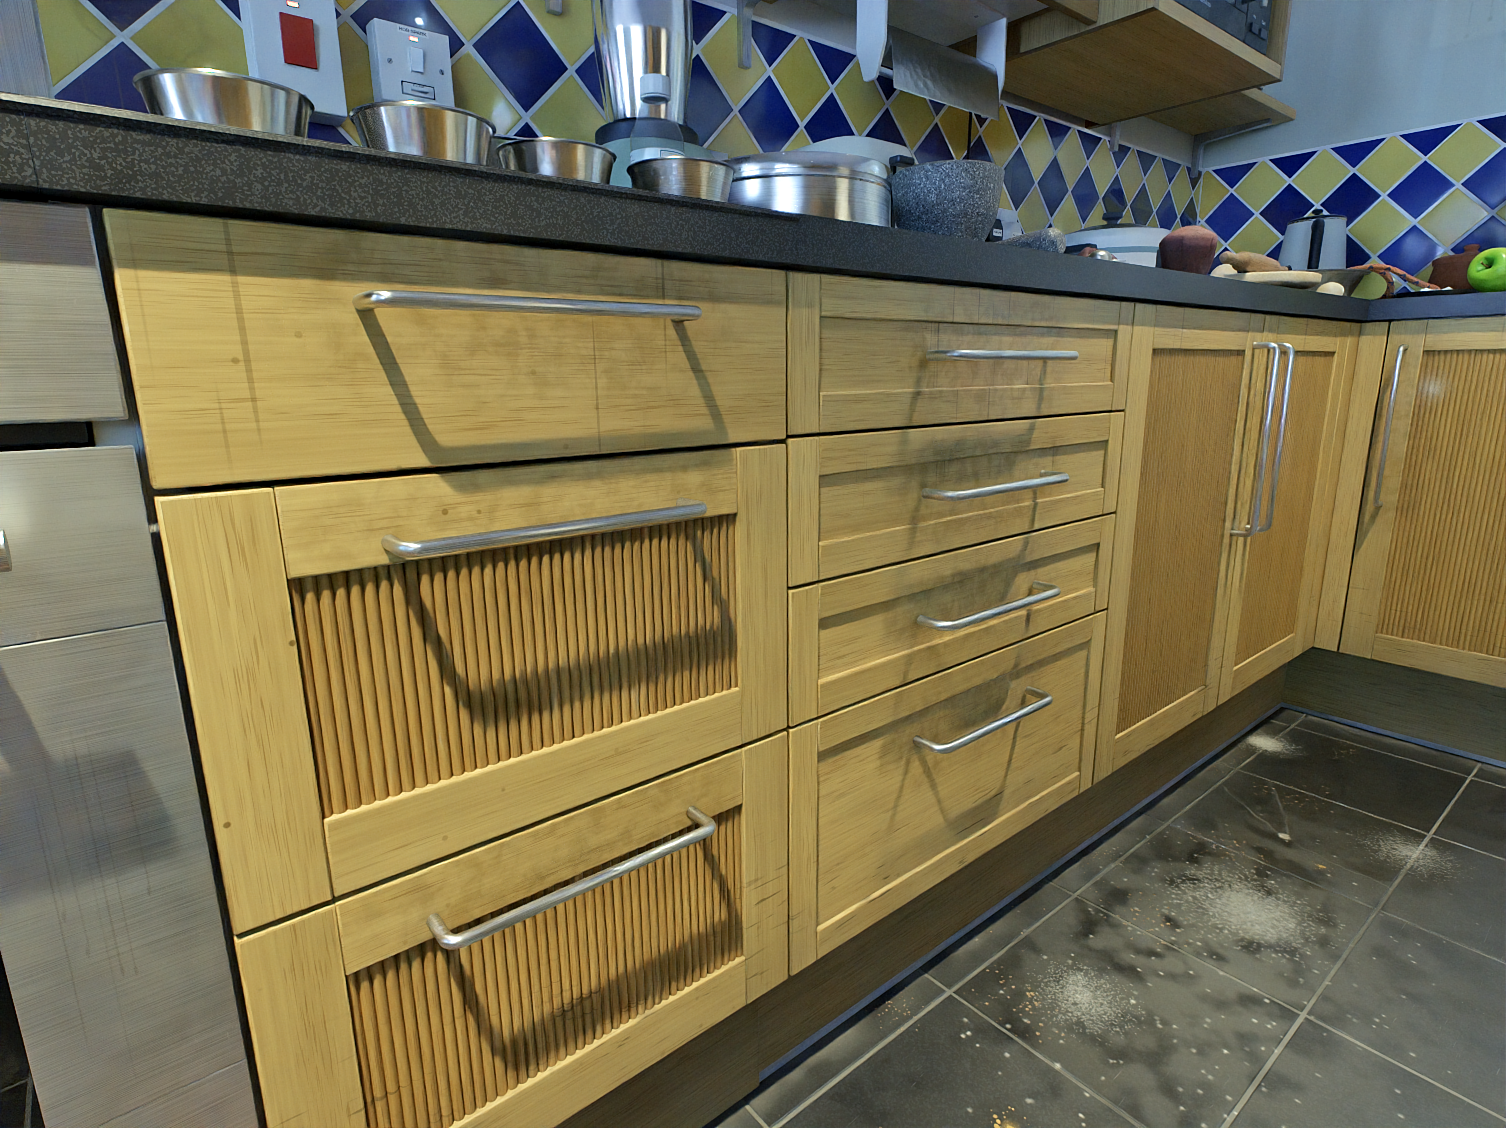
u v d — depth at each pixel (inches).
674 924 28.29
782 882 31.19
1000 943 44.34
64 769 16.55
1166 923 45.79
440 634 21.28
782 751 29.98
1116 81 64.02
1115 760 48.51
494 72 41.81
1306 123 84.29
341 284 18.28
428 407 19.92
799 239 25.87
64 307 15.39
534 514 22.17
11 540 15.46
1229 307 47.65
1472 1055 36.89
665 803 26.83
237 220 16.90
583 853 25.07
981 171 34.26
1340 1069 36.21
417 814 21.47
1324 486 64.87
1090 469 41.28
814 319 27.46
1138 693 49.39
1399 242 79.66
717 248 23.95
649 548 24.95
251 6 33.61
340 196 17.57
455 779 22.04
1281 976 41.74
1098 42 56.31
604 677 24.69
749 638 27.99
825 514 29.63
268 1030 19.96
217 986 19.06
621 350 23.02
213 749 18.19
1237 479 53.25
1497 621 60.43
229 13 34.63
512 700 22.84
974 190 34.44
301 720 19.26
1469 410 59.83
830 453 29.02
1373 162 80.29
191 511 17.19
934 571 34.07
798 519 28.53
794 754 30.42
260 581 18.23
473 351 20.39
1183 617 51.77
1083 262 36.51
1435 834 54.19
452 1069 23.61
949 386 32.96
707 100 50.00
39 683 16.08
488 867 23.07
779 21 52.76
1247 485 54.52
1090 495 41.36
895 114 60.27
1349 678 70.21
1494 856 51.78
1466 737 64.60
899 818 35.73
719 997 30.03
